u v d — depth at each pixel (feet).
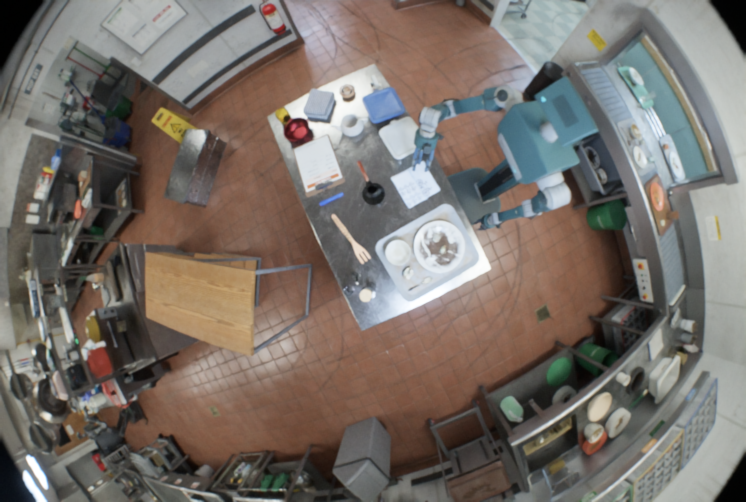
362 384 6.983
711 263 2.235
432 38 6.797
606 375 3.655
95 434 4.103
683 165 4.475
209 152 6.688
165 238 7.605
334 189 4.044
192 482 5.127
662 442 1.431
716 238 1.955
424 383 6.837
